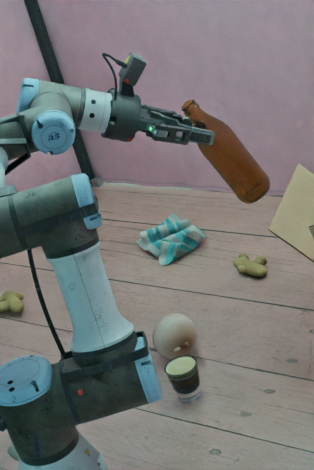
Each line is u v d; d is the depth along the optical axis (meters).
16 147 1.487
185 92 2.093
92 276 1.336
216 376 1.602
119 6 2.077
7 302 1.959
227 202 2.124
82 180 1.316
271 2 1.847
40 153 2.289
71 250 1.318
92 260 1.336
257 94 1.984
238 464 1.406
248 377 1.576
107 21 2.118
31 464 1.397
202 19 1.968
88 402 1.355
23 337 1.874
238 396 1.541
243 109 2.019
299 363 1.570
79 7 2.147
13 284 2.071
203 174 2.183
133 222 2.165
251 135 2.042
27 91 1.546
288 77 1.914
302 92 1.911
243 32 1.925
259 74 1.957
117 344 1.345
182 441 1.485
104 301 1.347
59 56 2.266
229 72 1.993
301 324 1.661
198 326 1.743
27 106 1.549
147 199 2.246
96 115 1.572
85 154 2.363
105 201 2.299
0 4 2.156
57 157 2.328
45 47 2.237
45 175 2.308
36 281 1.406
